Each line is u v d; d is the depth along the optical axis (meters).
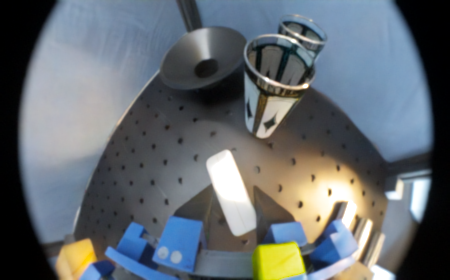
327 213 0.150
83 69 0.126
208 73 0.266
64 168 0.143
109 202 0.198
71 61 0.096
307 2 0.109
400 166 0.102
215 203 0.182
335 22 0.099
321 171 0.174
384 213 0.112
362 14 0.061
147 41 0.224
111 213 0.189
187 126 0.229
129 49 0.196
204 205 0.089
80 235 0.169
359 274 0.072
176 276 0.148
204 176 0.197
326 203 0.156
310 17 0.124
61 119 0.116
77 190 0.188
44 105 0.072
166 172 0.206
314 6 0.105
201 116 0.232
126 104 0.265
